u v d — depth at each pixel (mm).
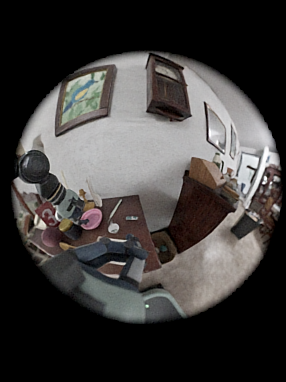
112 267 88
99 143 262
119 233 204
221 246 353
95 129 212
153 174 433
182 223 521
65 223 105
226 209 160
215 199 230
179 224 566
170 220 776
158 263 112
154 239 755
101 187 379
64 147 170
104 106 138
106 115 181
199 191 347
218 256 260
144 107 213
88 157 274
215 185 238
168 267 387
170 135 333
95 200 302
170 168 443
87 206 289
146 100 184
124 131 271
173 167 445
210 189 271
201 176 328
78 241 120
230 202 151
